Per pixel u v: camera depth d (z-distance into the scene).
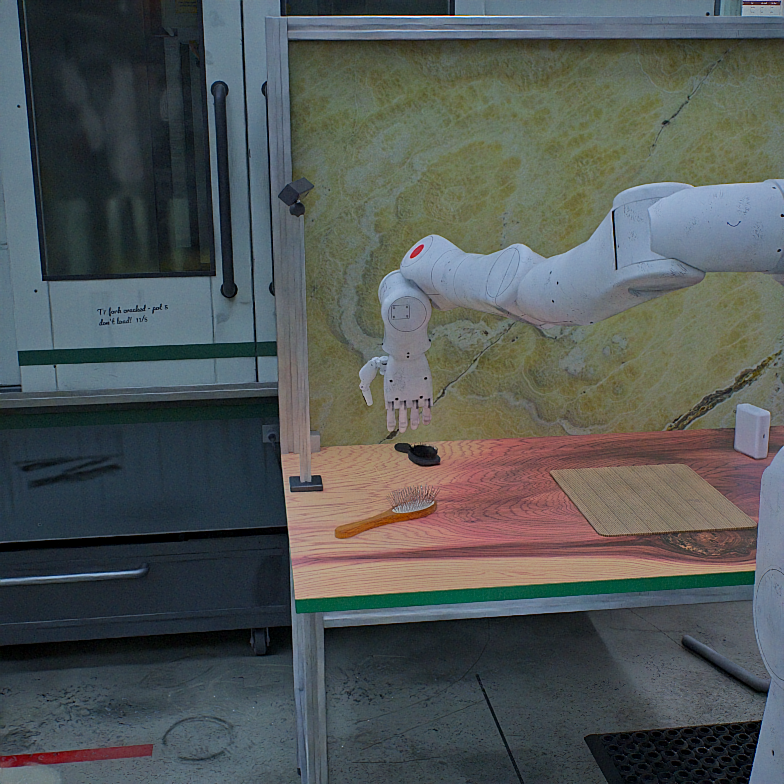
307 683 1.680
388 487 2.094
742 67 2.250
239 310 2.602
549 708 2.751
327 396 2.315
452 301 1.650
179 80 3.365
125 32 3.652
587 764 2.519
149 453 2.702
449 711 2.742
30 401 2.580
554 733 2.643
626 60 2.218
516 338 2.335
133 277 2.548
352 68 2.157
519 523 1.912
